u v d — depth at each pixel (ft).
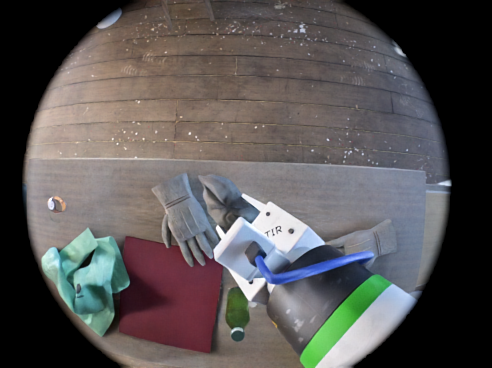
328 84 4.198
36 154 4.132
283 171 1.618
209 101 4.177
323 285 0.446
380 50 4.250
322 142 4.149
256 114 4.169
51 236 1.591
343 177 1.617
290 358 1.556
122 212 1.602
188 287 1.568
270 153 4.140
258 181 1.614
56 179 1.611
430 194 2.668
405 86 4.212
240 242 0.447
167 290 1.567
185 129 4.152
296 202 1.609
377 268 1.588
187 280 1.570
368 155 4.144
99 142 4.142
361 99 4.188
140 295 1.564
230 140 4.145
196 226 1.504
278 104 4.178
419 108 4.193
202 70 4.204
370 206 1.608
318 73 4.207
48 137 4.145
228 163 1.619
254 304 1.576
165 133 4.148
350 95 4.190
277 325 0.510
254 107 4.174
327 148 4.147
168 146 4.140
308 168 1.619
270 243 0.462
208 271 1.574
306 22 4.264
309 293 0.450
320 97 4.185
